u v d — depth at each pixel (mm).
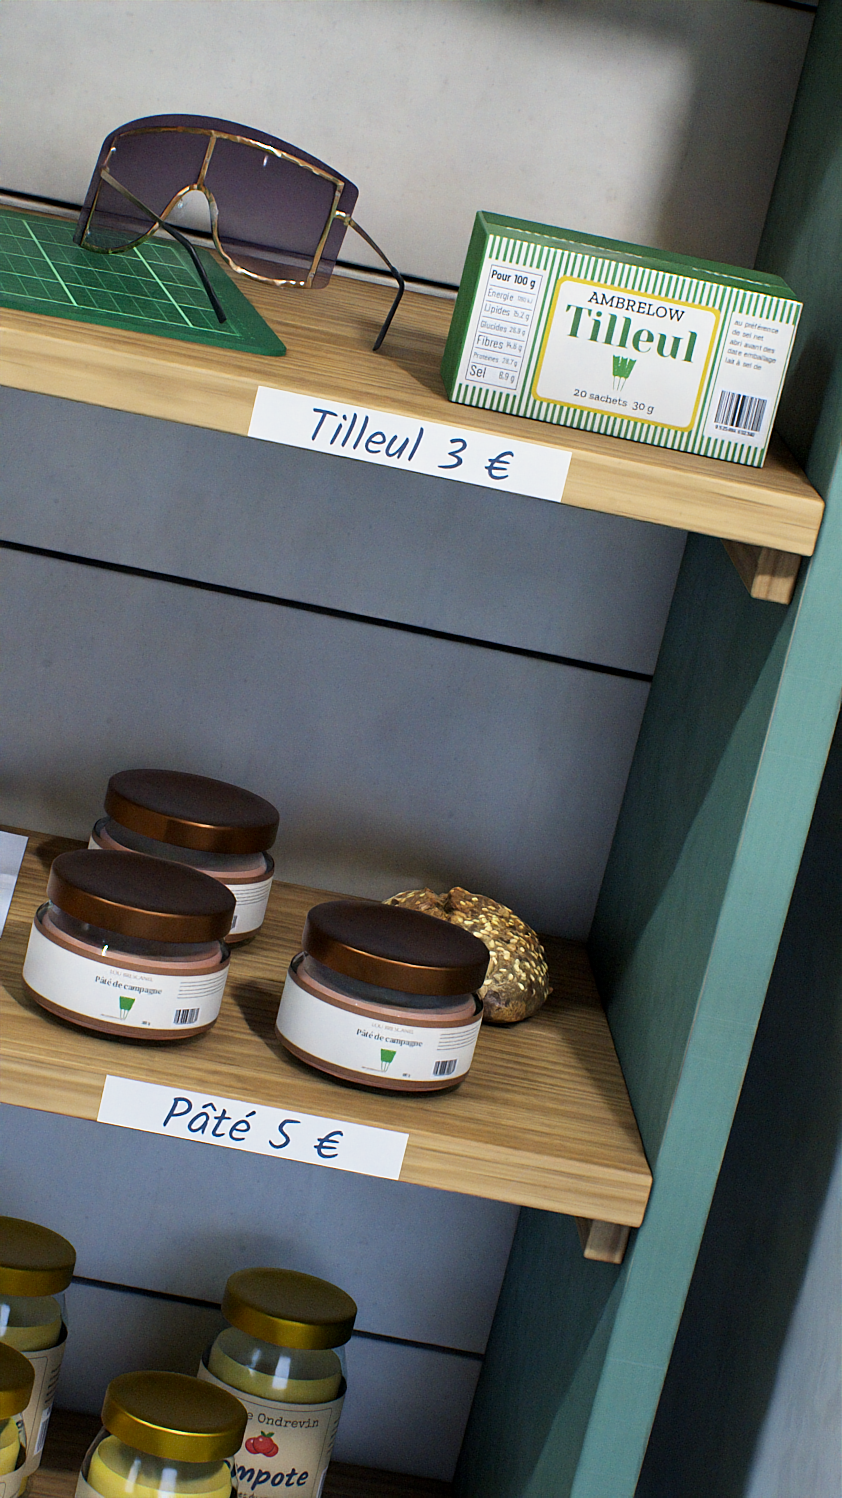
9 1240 2074
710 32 2046
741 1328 2032
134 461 2089
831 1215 1895
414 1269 2206
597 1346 1896
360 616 2126
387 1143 1834
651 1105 1887
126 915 1837
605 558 2112
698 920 1867
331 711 2126
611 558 2113
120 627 2110
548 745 2135
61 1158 2181
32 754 2124
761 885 1816
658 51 2048
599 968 2104
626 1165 1852
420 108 2050
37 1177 2183
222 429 1752
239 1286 2082
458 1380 2224
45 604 2105
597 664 2142
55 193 2052
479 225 1816
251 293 1954
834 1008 1975
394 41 2041
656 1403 1877
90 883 1857
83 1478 1933
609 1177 1845
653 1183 1850
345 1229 2198
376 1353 2217
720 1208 2140
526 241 1781
